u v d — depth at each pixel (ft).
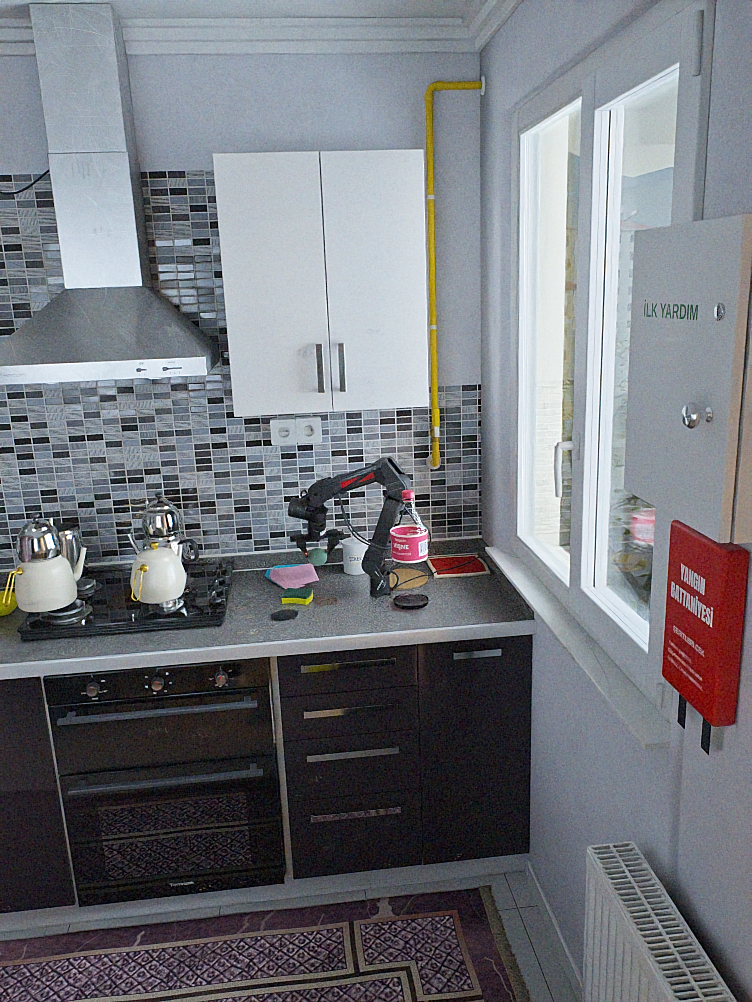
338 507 9.234
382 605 8.053
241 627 7.652
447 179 8.479
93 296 7.633
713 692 4.090
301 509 8.209
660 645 4.945
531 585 7.538
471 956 7.465
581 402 6.107
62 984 7.328
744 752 4.091
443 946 7.590
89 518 8.925
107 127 7.397
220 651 7.229
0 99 7.804
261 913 8.077
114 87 7.322
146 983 7.305
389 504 7.991
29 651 7.303
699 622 4.182
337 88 8.134
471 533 9.507
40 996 7.211
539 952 7.504
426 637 7.436
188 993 7.184
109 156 7.450
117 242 7.643
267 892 8.247
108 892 7.683
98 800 7.429
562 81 6.251
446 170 8.456
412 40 8.032
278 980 7.284
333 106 8.172
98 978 7.378
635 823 5.537
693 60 4.116
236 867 7.782
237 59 7.961
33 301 8.295
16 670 7.047
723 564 3.913
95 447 8.739
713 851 4.477
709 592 4.060
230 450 8.922
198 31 7.729
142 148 8.059
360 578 8.825
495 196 7.979
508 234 7.895
